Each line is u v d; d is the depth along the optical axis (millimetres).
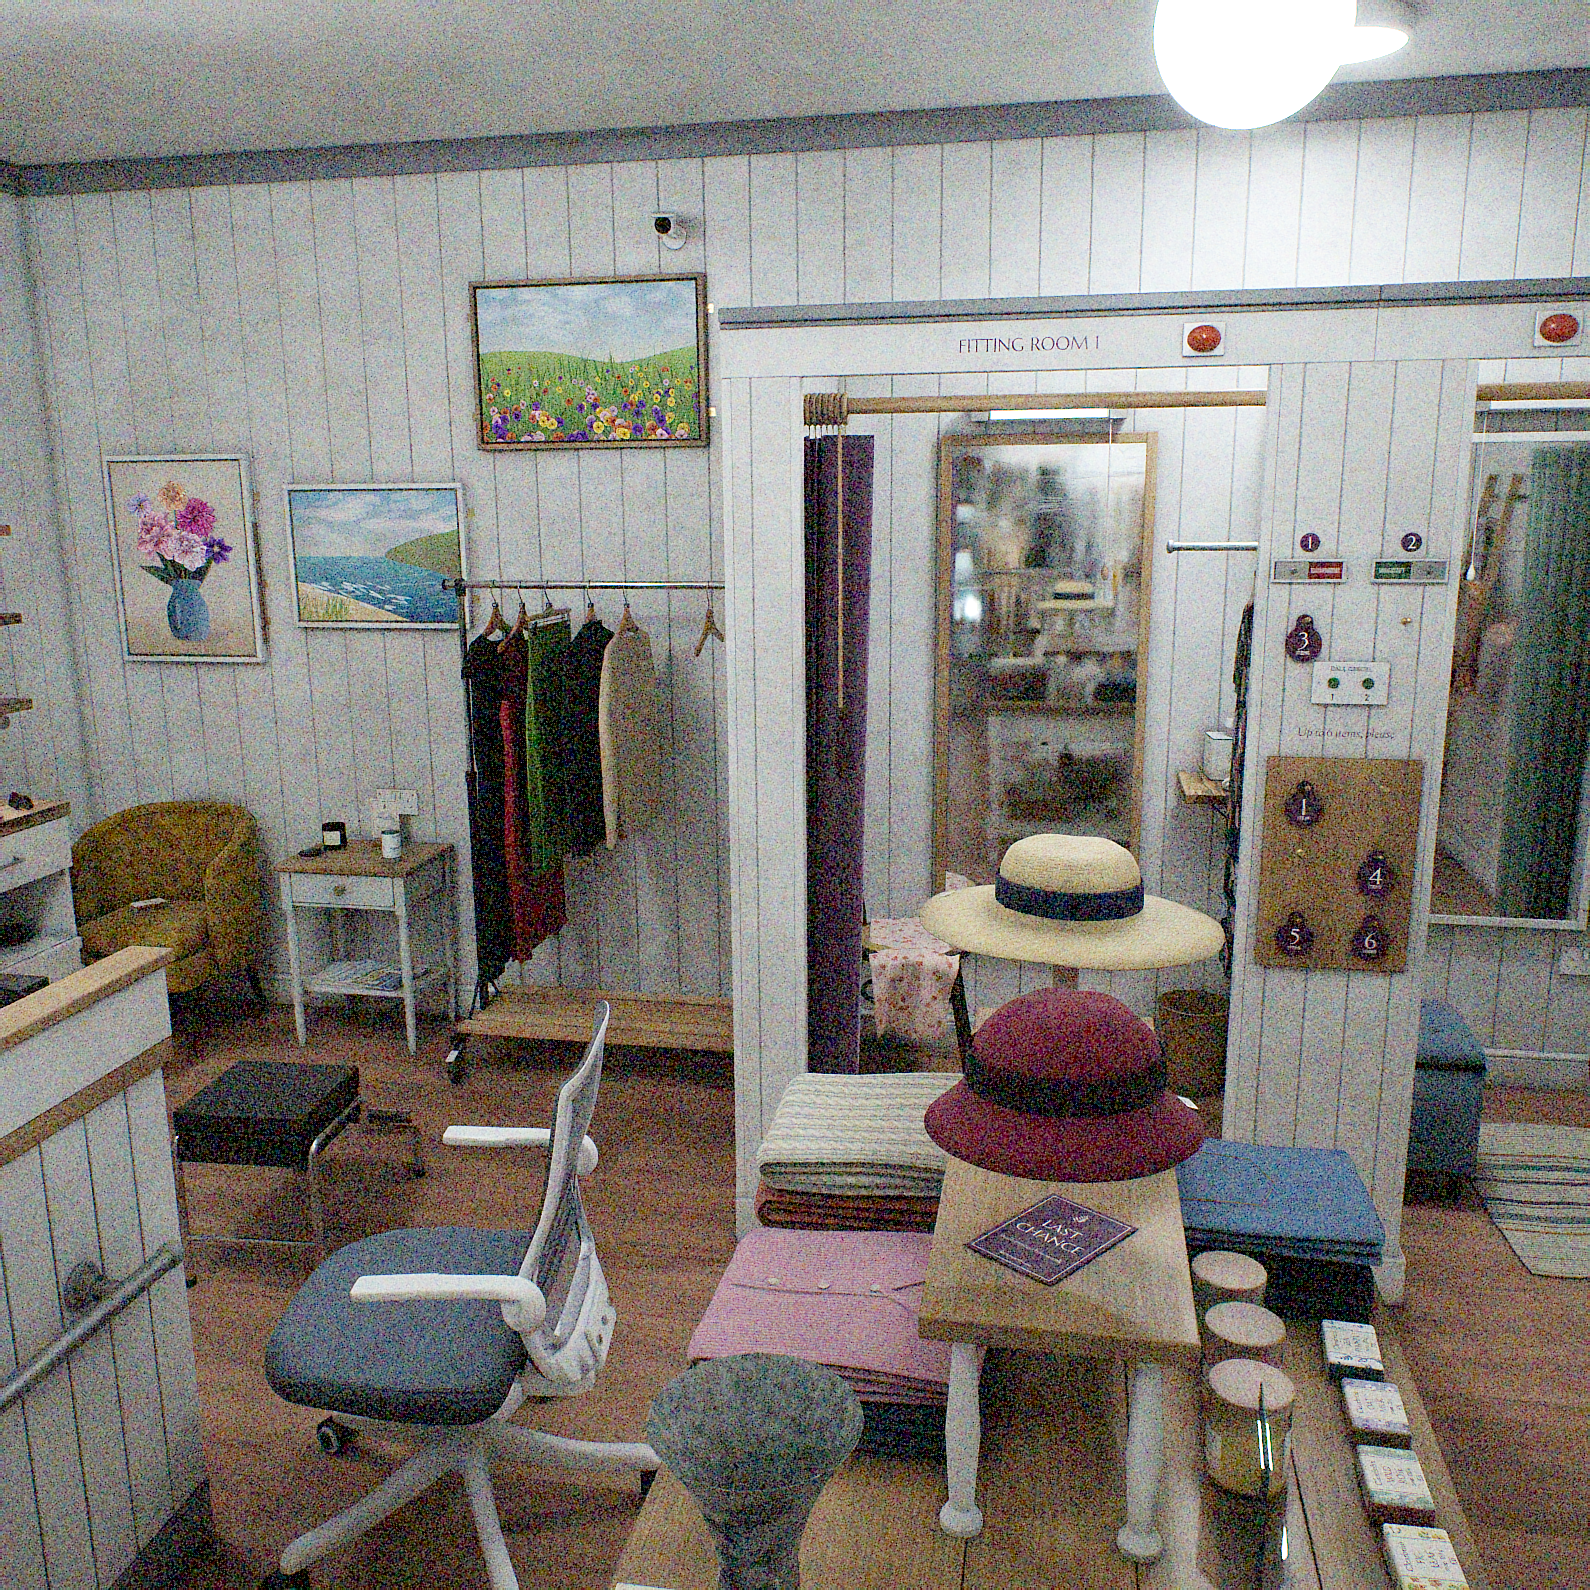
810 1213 1803
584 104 3839
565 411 4337
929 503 4208
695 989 4694
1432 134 3746
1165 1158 1281
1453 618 2790
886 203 4054
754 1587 1146
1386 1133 3035
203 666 4803
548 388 4332
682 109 3900
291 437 4565
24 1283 1985
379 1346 2276
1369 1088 3022
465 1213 3538
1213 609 4111
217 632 4731
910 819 4425
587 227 4236
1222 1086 4236
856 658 3135
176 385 4606
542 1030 4292
